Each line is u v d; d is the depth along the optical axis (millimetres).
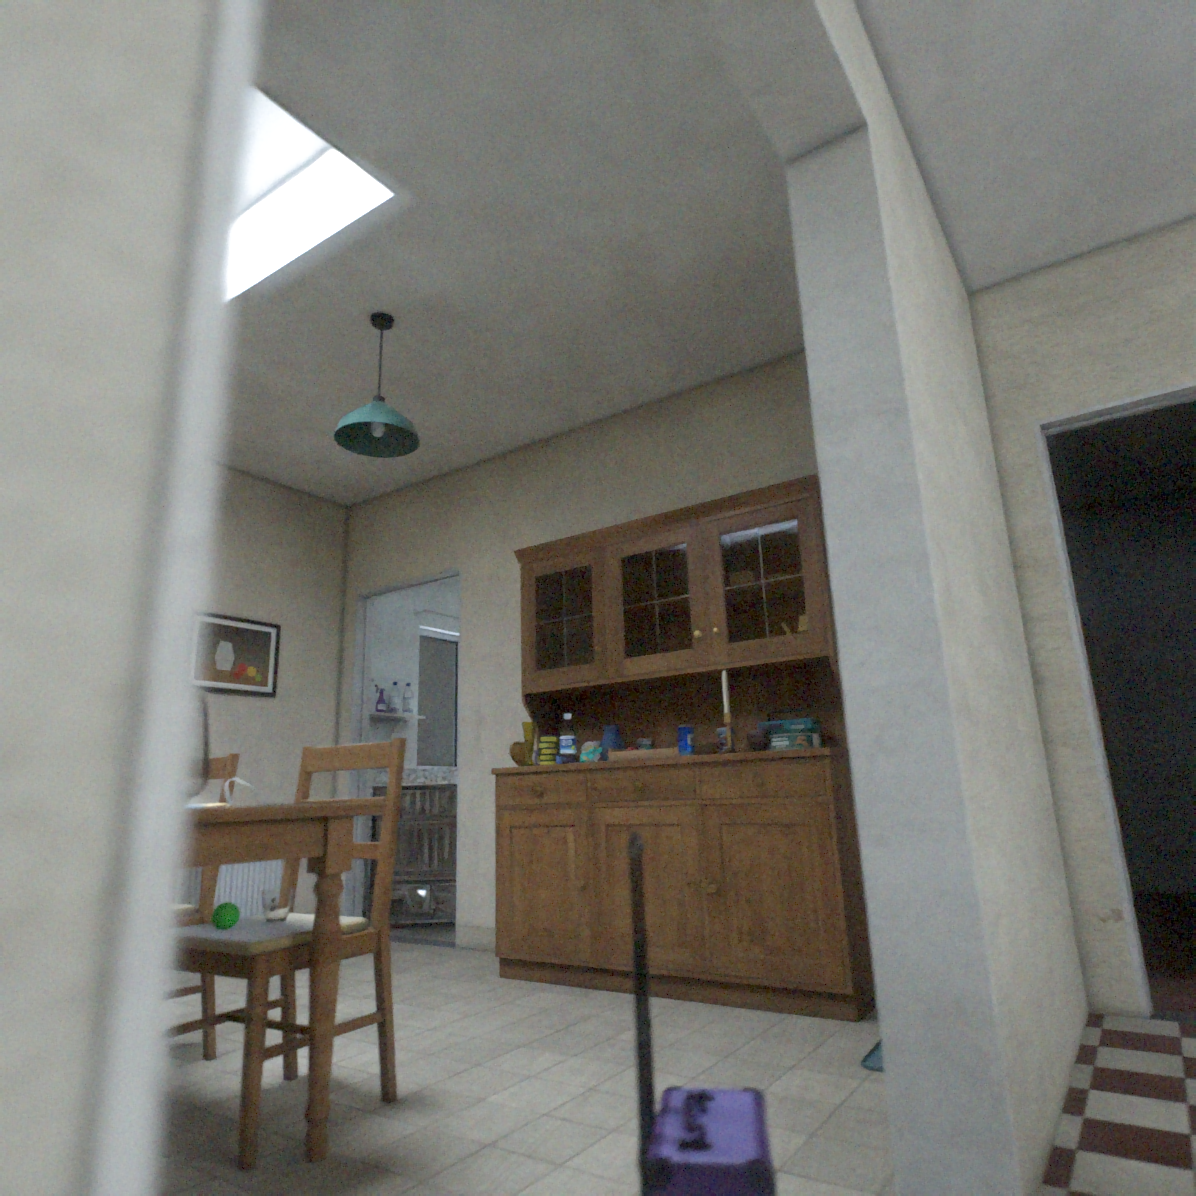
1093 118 2471
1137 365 2933
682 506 3941
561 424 4376
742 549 3686
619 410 4240
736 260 3075
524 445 4620
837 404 1815
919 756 1577
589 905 3266
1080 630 2939
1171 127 2515
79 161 313
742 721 3522
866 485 1741
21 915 256
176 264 340
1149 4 2113
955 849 1510
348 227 2829
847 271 1863
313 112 2356
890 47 2211
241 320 3347
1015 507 3078
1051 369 3097
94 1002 269
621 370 3842
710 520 3508
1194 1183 1522
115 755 287
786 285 3238
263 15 2062
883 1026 1523
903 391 1733
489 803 4284
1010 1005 1576
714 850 3005
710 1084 2125
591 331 3511
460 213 2780
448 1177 1649
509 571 4517
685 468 3973
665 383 3977
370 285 3149
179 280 340
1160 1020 2552
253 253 3158
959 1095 1432
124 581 300
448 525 4875
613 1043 2505
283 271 3050
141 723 293
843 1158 1673
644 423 4170
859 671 1674
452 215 2788
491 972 3598
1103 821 2734
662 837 3138
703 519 3529
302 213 2999
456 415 4234
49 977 260
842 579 1732
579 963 3242
